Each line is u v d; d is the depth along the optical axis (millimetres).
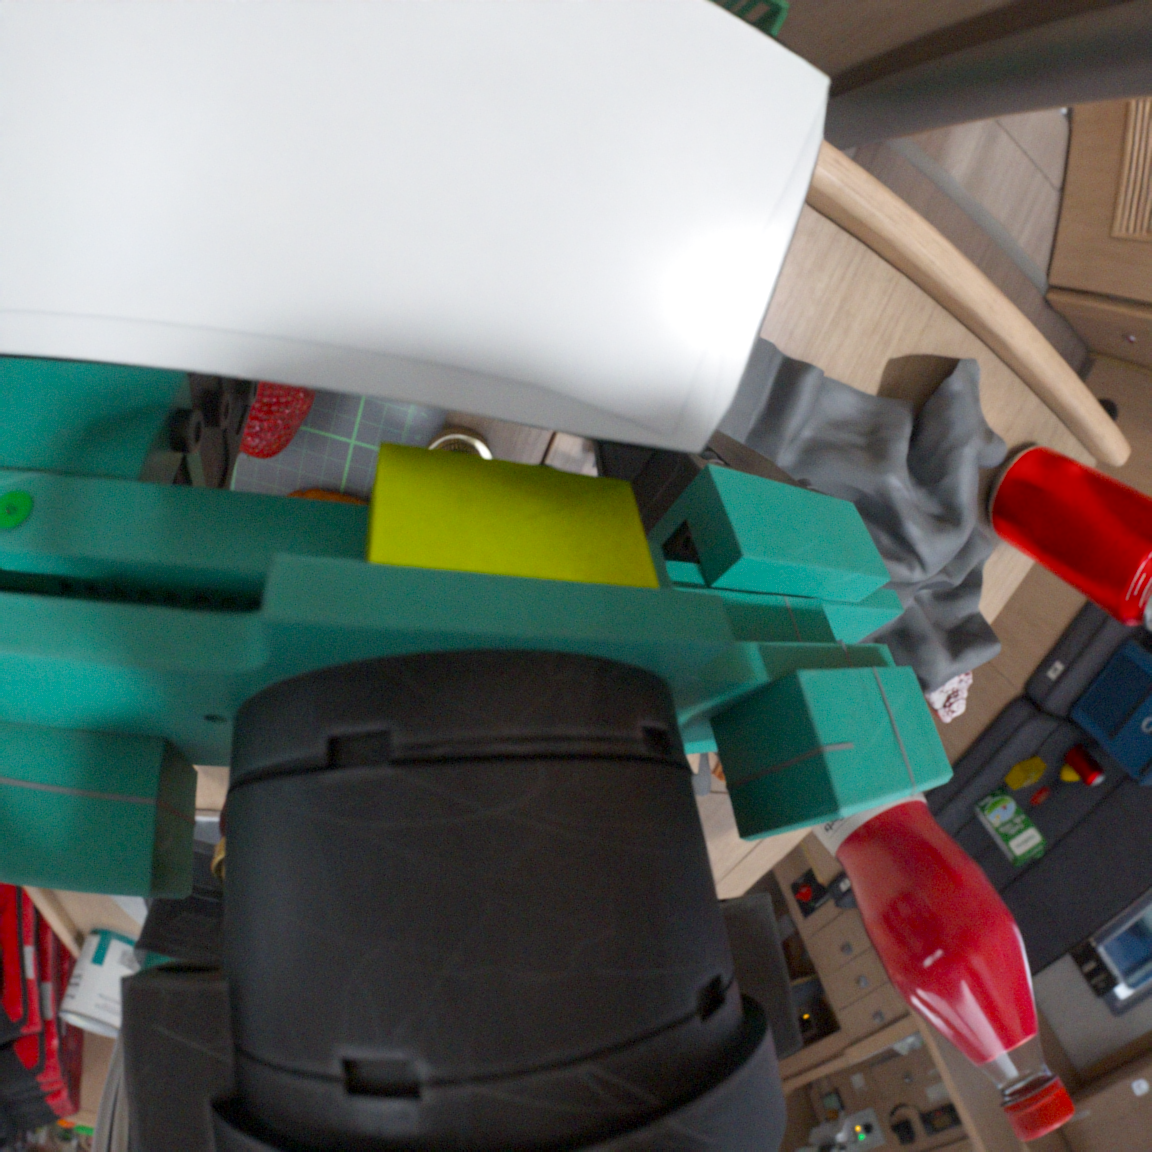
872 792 60
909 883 232
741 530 84
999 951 186
